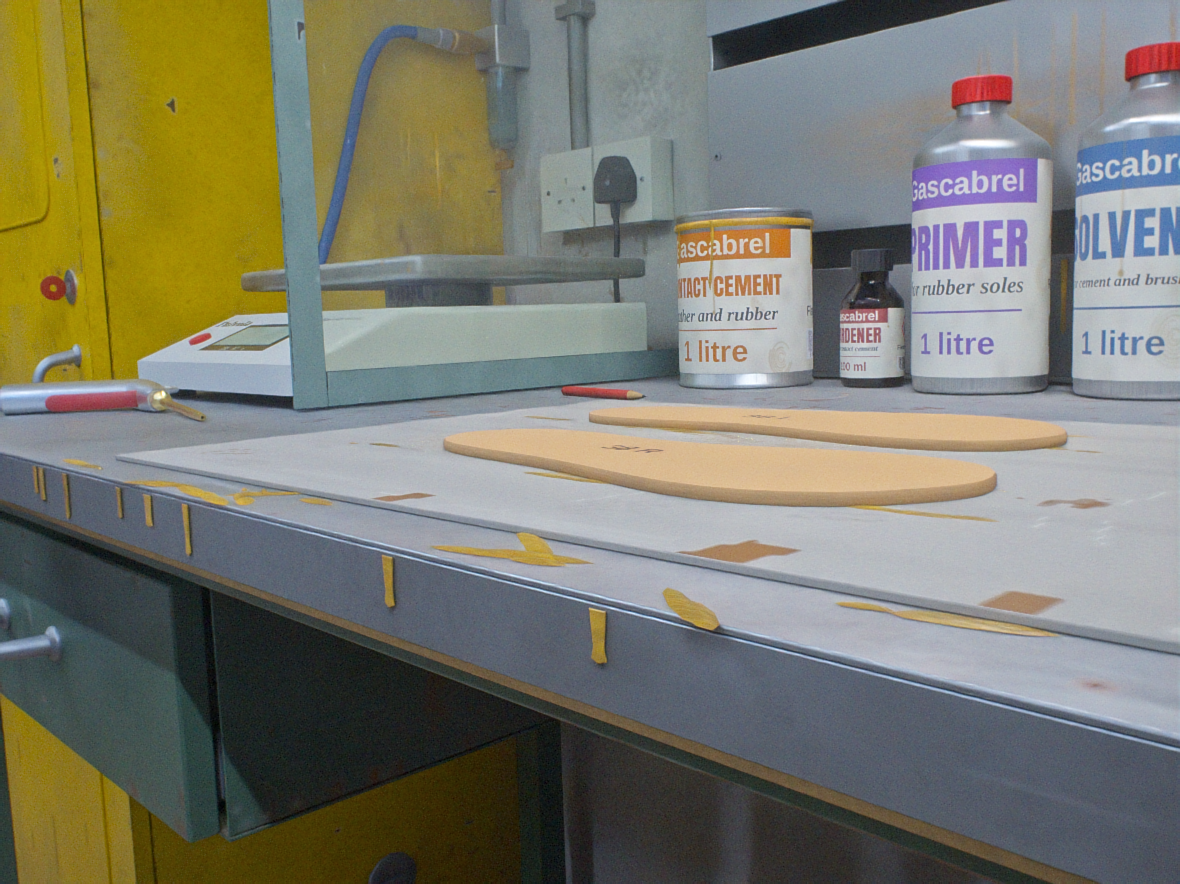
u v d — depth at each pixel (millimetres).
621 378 953
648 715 229
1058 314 766
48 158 1046
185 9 1057
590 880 1383
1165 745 153
